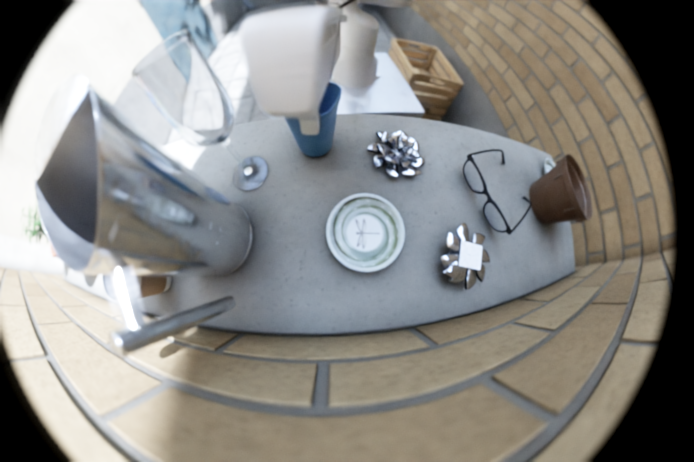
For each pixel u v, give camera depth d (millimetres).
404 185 266
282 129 285
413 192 264
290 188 265
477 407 59
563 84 187
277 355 169
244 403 88
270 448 51
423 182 267
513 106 472
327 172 269
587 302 93
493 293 235
